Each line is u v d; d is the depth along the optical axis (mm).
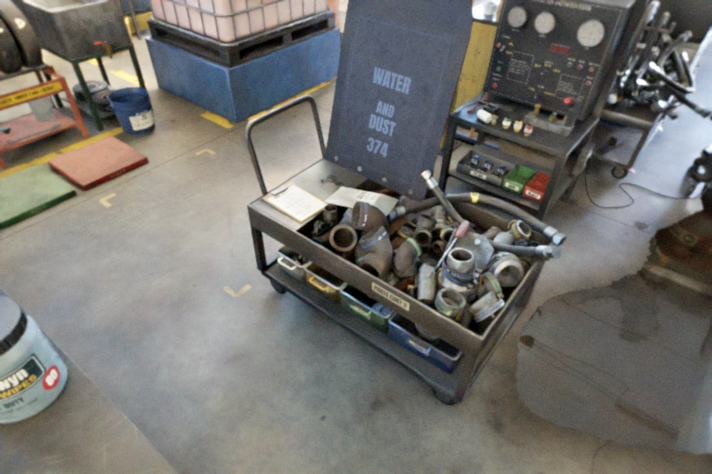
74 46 3138
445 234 1877
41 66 3125
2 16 2882
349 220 1821
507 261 1606
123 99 3523
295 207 1941
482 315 1519
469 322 1570
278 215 1906
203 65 3526
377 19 1833
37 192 2855
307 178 2111
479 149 3080
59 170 3068
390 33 1819
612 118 2911
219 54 3521
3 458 915
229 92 3501
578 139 2407
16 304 917
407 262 1626
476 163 2912
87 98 3343
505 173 2861
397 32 1800
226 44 3326
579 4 2217
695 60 3615
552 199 2692
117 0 3227
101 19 3197
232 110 3597
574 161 2799
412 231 1870
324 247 1766
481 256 1739
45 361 957
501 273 1714
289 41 3745
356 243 1931
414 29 1755
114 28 3286
